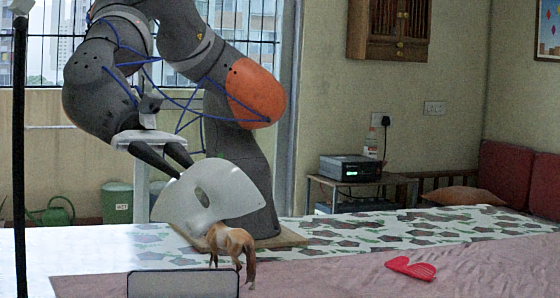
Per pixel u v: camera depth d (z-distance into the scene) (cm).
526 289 163.0
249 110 185.5
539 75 460.7
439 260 185.5
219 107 191.4
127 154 531.5
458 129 502.3
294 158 452.2
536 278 171.4
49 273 158.8
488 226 224.6
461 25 490.6
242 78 183.7
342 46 452.1
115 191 505.7
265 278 165.8
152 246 186.4
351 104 461.1
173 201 118.7
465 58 496.1
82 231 195.8
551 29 447.4
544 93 457.2
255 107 186.1
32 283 151.1
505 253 193.6
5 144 490.7
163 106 412.1
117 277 159.8
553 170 430.0
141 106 128.7
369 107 467.3
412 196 446.2
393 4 436.6
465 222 228.9
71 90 133.8
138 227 204.1
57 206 513.8
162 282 141.4
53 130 504.7
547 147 456.2
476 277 171.8
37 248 176.8
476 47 499.1
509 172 465.6
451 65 491.5
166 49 176.9
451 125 499.0
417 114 484.7
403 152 484.3
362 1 435.1
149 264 171.3
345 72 455.8
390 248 195.9
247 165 192.8
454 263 183.2
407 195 491.1
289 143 454.2
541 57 455.8
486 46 503.1
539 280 169.8
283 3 434.9
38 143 501.2
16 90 120.0
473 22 494.9
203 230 115.9
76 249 178.8
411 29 445.0
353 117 463.2
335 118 457.6
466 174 492.6
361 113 465.3
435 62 485.1
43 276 156.4
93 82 132.3
